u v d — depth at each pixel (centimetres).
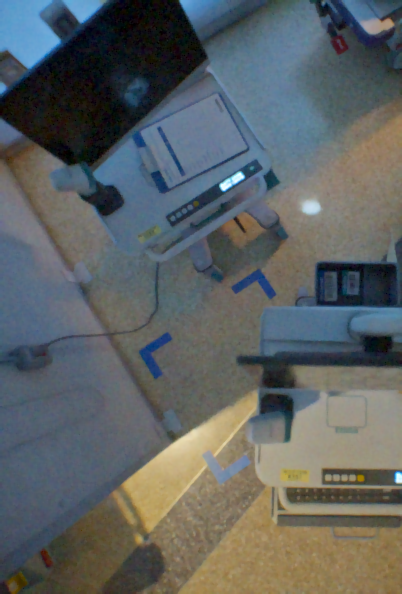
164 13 100.7
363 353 70.9
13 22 166.6
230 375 207.3
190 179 125.9
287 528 197.1
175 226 124.2
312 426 105.4
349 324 104.8
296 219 219.0
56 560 194.6
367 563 195.1
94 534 196.3
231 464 201.2
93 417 158.3
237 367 207.9
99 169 126.5
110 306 211.9
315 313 108.3
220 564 194.7
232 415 204.5
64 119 100.0
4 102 87.6
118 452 159.0
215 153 127.0
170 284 213.7
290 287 213.8
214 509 198.2
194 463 201.2
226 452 202.0
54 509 116.8
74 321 188.1
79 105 100.5
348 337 107.5
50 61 88.9
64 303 189.8
